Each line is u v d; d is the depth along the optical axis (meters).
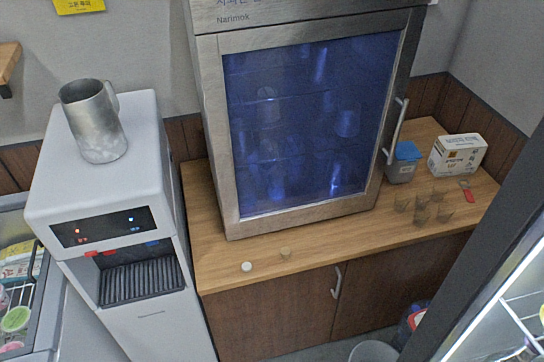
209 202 1.269
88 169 0.886
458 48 1.376
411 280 1.401
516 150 1.214
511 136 1.223
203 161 1.417
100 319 1.131
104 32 1.046
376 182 1.109
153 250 1.172
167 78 1.187
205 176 1.359
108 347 1.245
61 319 0.952
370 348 1.555
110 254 1.133
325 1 0.693
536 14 1.062
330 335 1.584
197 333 1.350
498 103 1.248
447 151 1.240
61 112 1.059
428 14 1.267
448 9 1.273
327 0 0.692
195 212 1.239
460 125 1.445
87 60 1.086
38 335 0.900
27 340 0.898
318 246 1.132
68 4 0.967
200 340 1.395
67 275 0.957
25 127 1.178
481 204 1.232
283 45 0.740
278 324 1.369
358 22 0.743
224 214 1.035
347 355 1.668
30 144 1.222
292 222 1.149
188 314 1.241
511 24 1.144
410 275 1.369
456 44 1.382
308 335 1.513
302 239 1.151
